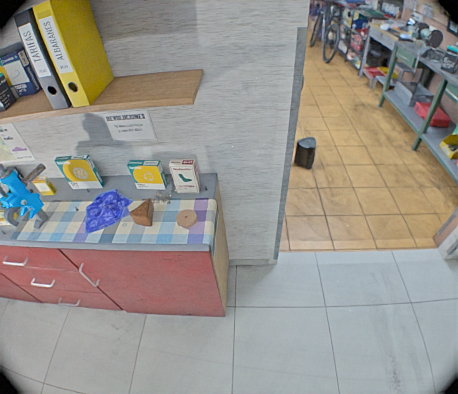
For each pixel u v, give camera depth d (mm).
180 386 1326
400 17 3405
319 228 2020
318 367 1347
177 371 1382
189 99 691
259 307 1620
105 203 1090
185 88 736
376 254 1817
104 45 794
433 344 1341
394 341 1392
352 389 1246
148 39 782
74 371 1381
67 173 1114
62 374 1365
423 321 1448
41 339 1516
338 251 1862
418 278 1651
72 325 1586
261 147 1084
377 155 2621
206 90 909
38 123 1024
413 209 2080
